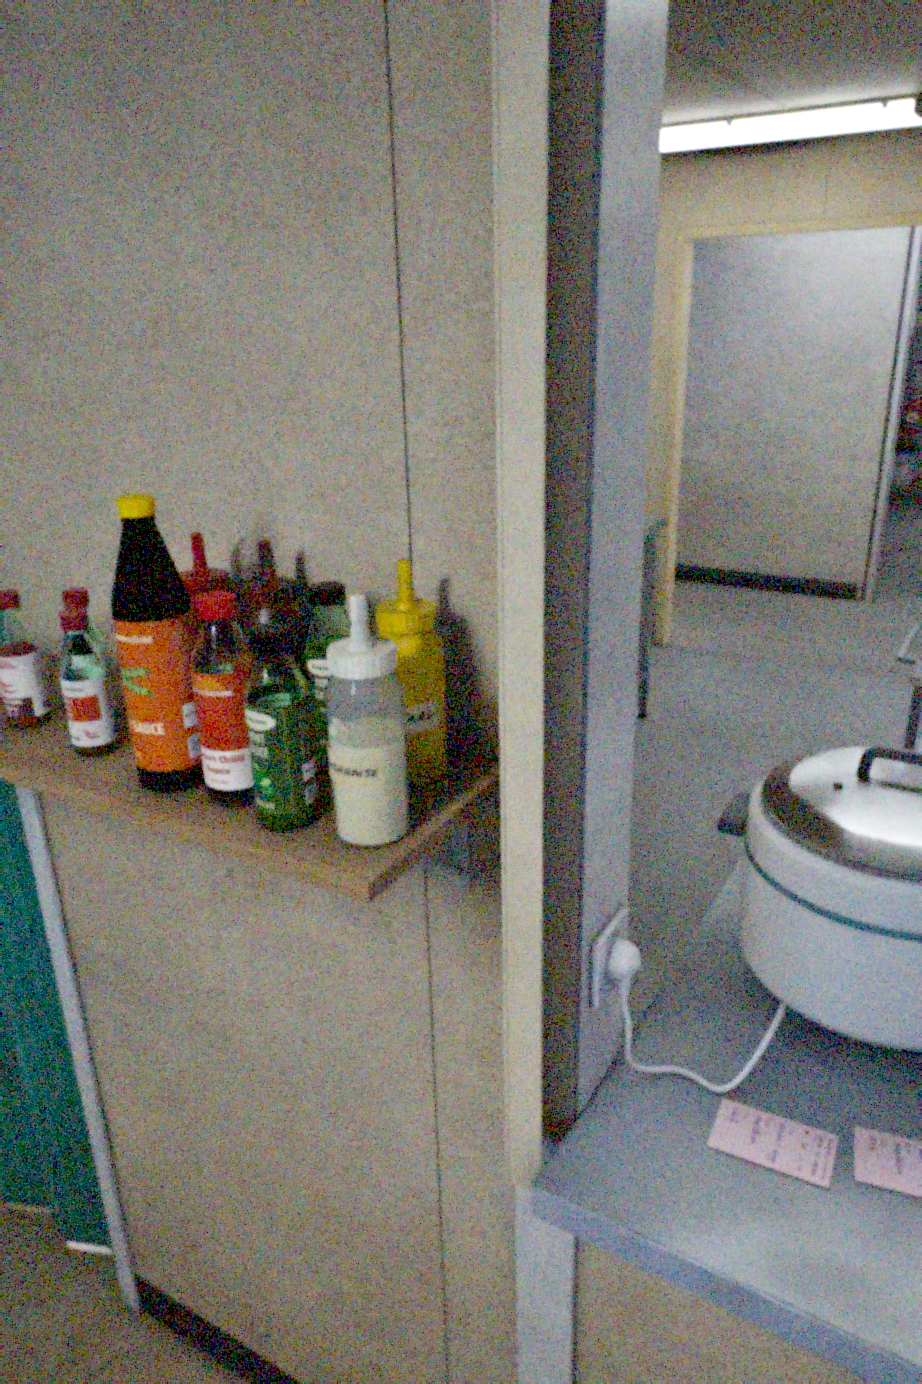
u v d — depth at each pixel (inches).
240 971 54.96
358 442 39.06
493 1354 54.45
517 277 29.44
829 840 45.24
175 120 38.51
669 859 131.89
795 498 235.94
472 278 34.31
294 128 35.97
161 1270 72.04
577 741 37.54
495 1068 46.90
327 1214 58.44
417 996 48.07
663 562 203.59
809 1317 35.67
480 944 44.72
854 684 187.28
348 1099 53.69
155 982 59.84
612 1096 45.47
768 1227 39.04
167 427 44.13
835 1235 38.66
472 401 35.88
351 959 49.72
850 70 112.32
